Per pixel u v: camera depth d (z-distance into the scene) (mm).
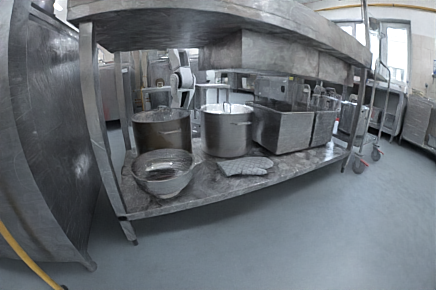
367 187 944
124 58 1845
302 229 710
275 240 670
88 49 319
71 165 471
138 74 3403
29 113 246
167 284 484
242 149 978
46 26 250
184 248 642
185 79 1261
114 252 576
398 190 842
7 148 195
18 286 226
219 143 943
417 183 857
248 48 575
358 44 646
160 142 778
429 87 1241
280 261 569
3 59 128
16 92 188
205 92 2499
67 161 444
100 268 490
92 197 613
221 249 642
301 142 1027
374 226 624
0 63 127
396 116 1618
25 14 139
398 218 611
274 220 782
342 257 522
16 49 155
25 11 134
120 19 349
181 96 1328
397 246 454
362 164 1054
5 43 116
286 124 919
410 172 1038
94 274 457
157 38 654
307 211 818
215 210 860
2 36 103
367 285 360
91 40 313
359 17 2135
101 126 422
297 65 687
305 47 664
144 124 740
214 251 633
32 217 267
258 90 4640
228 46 652
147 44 756
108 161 458
